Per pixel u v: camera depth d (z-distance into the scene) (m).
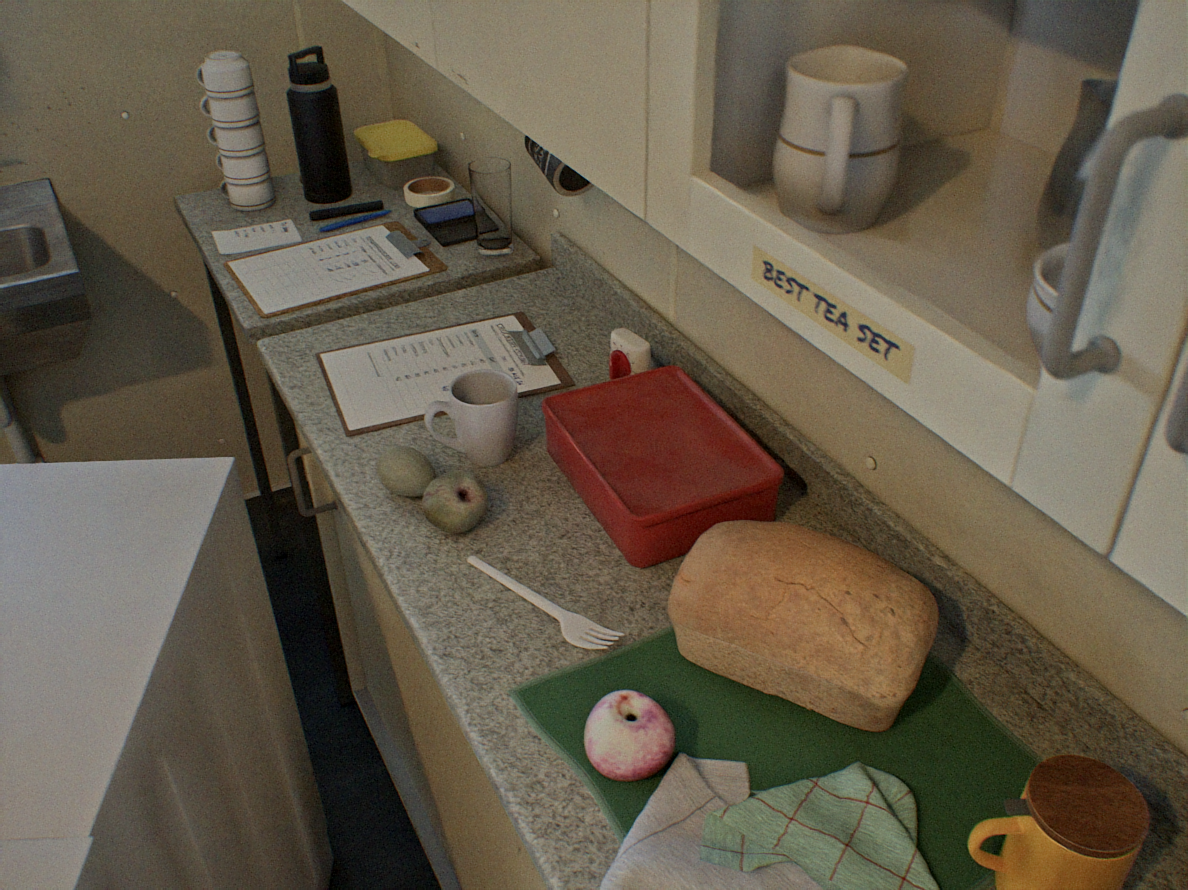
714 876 0.877
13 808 1.005
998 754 1.003
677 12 0.694
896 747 1.012
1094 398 0.484
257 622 1.523
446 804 1.658
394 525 1.285
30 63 2.071
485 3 0.961
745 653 1.031
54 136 2.155
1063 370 0.455
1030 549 1.032
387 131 2.153
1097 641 0.989
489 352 1.594
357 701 2.095
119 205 2.279
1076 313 0.438
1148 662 0.942
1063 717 1.026
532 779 0.991
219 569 1.367
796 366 1.297
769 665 1.026
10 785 1.026
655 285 1.558
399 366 1.567
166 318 2.452
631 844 0.907
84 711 1.097
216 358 2.557
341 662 2.158
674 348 1.515
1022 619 1.062
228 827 1.369
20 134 2.125
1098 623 0.981
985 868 0.910
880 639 0.957
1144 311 0.448
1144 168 0.430
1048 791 0.818
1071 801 0.811
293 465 1.715
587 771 0.995
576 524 1.281
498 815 1.331
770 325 1.322
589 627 1.138
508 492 1.333
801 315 0.666
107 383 2.466
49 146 2.160
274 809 1.577
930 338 0.569
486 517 1.295
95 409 2.484
